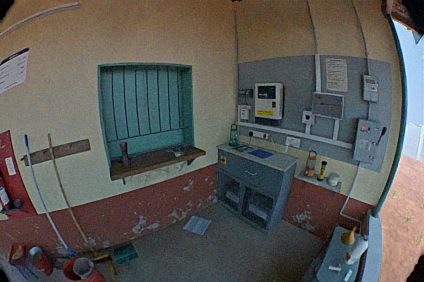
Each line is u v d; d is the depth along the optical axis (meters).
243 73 1.635
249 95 1.595
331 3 0.557
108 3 0.652
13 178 0.396
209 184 1.857
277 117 1.323
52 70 0.570
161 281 0.872
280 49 1.197
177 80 1.360
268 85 1.317
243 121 1.806
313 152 1.168
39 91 0.535
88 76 0.797
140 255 1.114
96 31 0.706
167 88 1.444
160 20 1.005
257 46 1.394
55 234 0.704
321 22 0.749
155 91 1.372
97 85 0.867
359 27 0.466
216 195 1.951
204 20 1.270
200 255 1.187
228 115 1.802
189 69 1.355
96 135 0.949
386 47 0.319
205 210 1.861
